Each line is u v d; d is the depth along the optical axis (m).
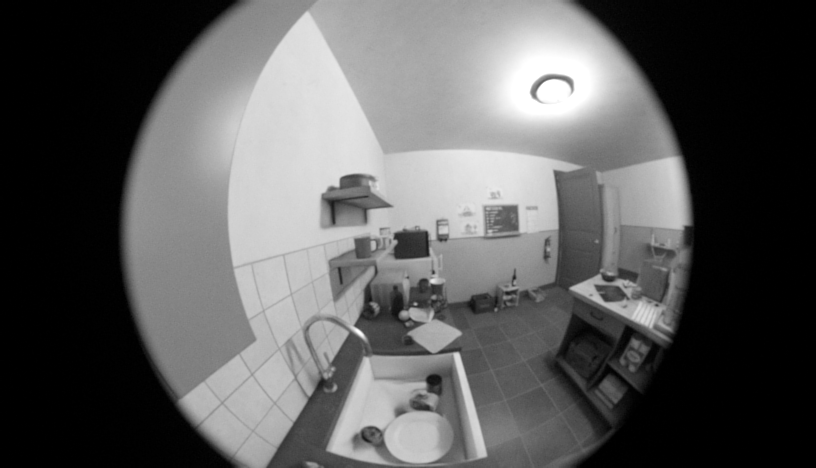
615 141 0.760
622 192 1.455
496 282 2.505
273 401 0.190
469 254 2.500
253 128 0.264
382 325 0.892
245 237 0.286
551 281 2.429
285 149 0.424
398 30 0.448
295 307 0.441
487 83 0.881
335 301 0.726
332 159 0.792
